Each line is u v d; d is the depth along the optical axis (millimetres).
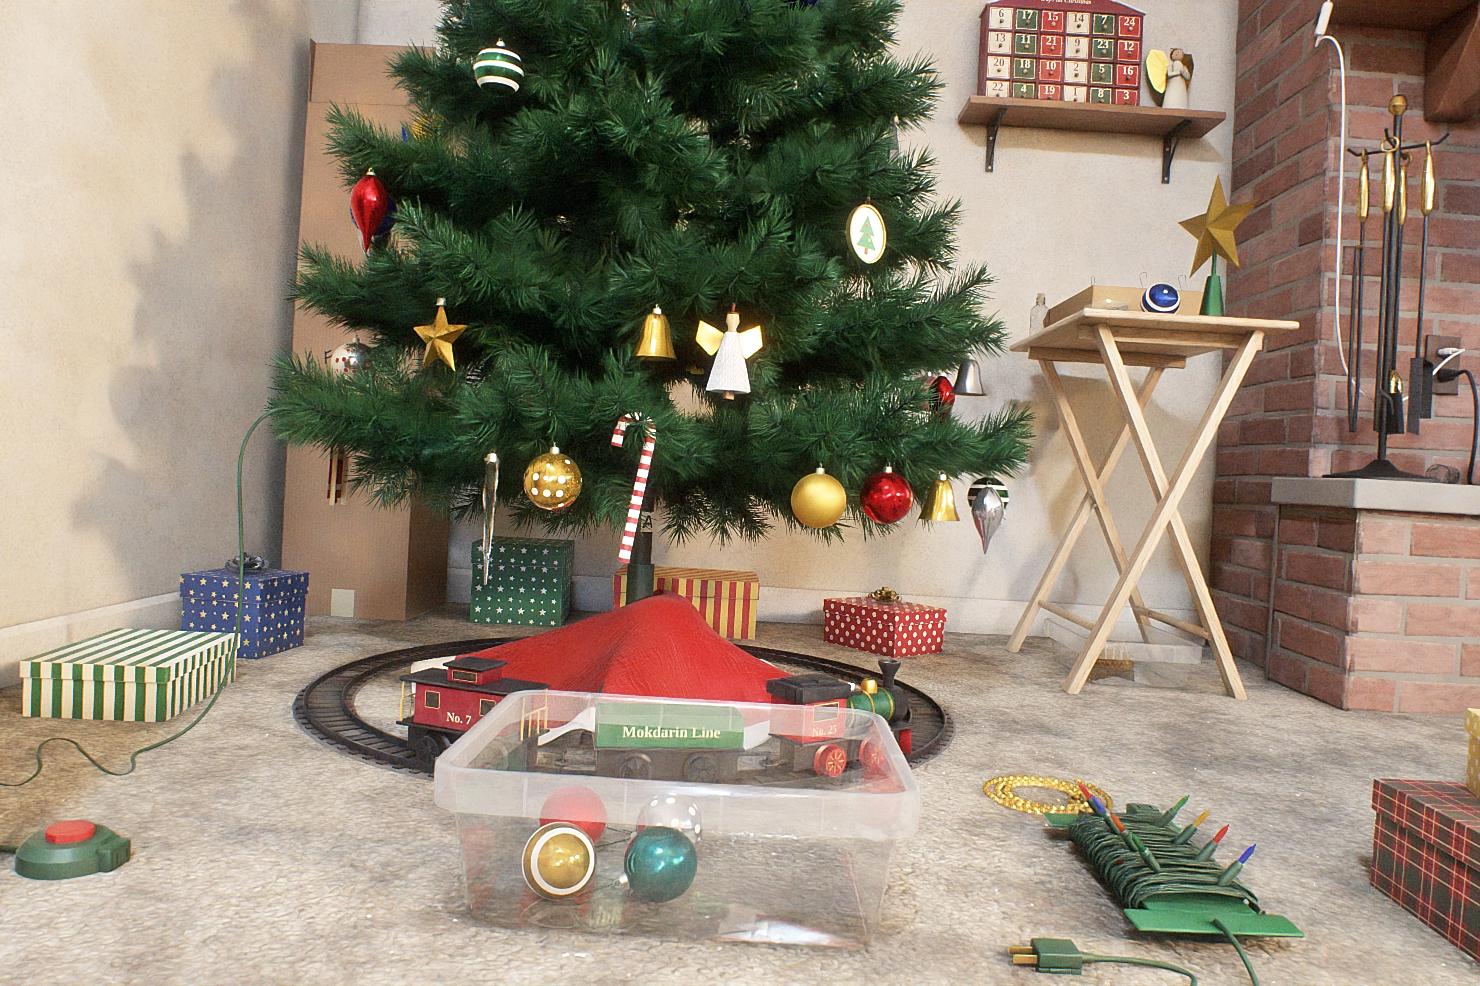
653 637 1393
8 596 1331
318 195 2055
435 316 1201
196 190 1729
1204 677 1919
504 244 1157
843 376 1379
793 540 2353
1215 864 835
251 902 748
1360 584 1658
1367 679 1662
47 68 1340
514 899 785
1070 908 825
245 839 867
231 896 756
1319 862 954
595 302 1156
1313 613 1777
